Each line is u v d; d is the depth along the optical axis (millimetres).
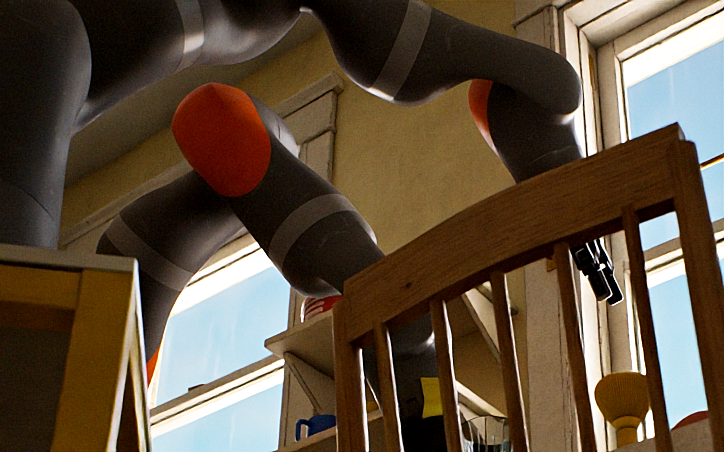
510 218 1064
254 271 3612
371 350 1536
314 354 2565
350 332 1162
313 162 3074
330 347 2542
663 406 939
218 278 3606
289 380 2787
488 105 1658
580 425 976
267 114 1680
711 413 904
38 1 1197
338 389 1145
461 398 2185
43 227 1155
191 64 1456
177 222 1696
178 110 1640
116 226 1702
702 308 931
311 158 3086
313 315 2507
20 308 945
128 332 963
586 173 1039
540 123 1635
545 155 1644
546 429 2269
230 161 1607
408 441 1528
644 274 977
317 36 3337
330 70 3231
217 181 1624
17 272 952
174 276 1719
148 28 1362
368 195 2916
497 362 2441
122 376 948
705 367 917
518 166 1666
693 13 2692
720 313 926
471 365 2482
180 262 1711
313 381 2593
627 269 2460
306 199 1608
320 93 3167
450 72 1592
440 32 1589
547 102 1611
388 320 1128
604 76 2786
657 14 2755
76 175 3839
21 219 1125
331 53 3260
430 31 1584
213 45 1464
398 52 1574
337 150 3067
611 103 2738
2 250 956
